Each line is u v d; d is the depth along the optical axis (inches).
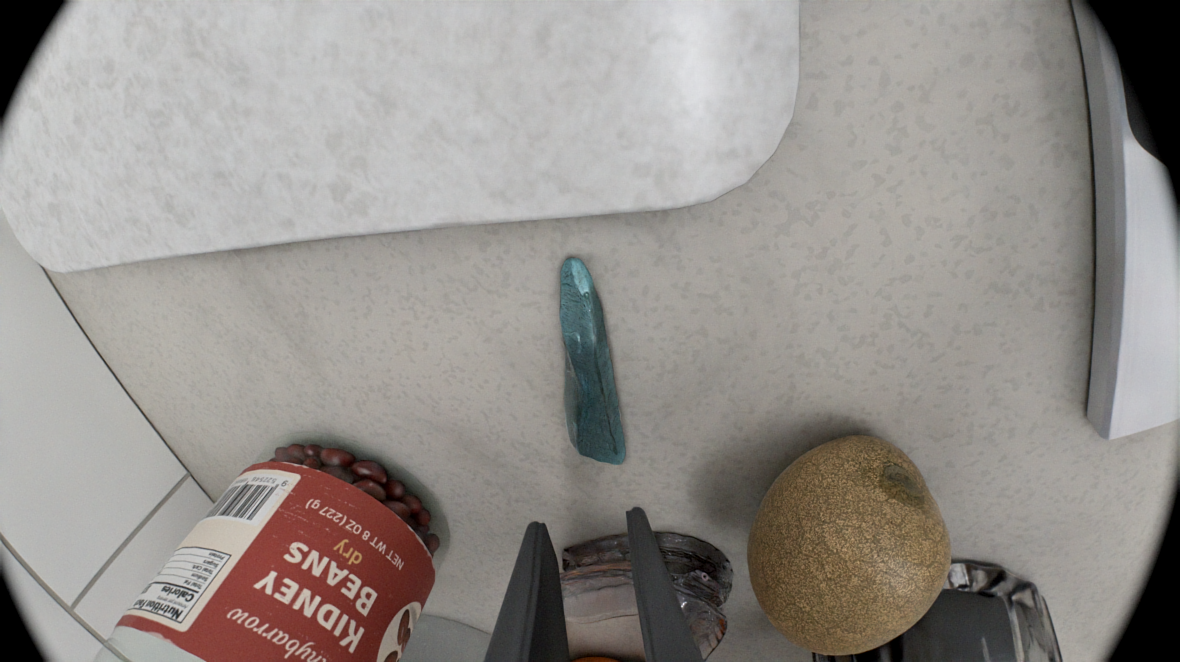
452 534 7.96
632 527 3.44
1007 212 3.75
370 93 3.62
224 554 5.45
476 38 3.27
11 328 6.20
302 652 5.09
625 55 3.16
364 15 3.32
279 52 3.57
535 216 3.91
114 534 7.47
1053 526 5.39
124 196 4.66
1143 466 4.66
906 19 3.23
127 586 7.55
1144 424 3.97
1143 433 4.46
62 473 6.80
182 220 4.67
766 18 2.87
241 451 8.04
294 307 5.97
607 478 6.46
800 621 4.39
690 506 6.42
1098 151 3.20
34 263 6.54
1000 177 3.63
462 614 9.49
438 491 7.39
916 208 3.92
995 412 4.76
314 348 6.28
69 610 6.55
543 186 3.76
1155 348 3.58
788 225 4.23
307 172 4.10
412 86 3.54
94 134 4.32
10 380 6.15
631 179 3.59
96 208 4.84
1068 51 3.02
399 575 6.41
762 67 3.03
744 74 3.07
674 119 3.31
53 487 6.64
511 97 3.45
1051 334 4.19
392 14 3.28
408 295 5.50
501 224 4.79
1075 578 5.79
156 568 8.08
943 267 4.12
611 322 5.14
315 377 6.58
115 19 3.62
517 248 4.90
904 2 3.18
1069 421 4.61
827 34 3.41
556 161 3.63
